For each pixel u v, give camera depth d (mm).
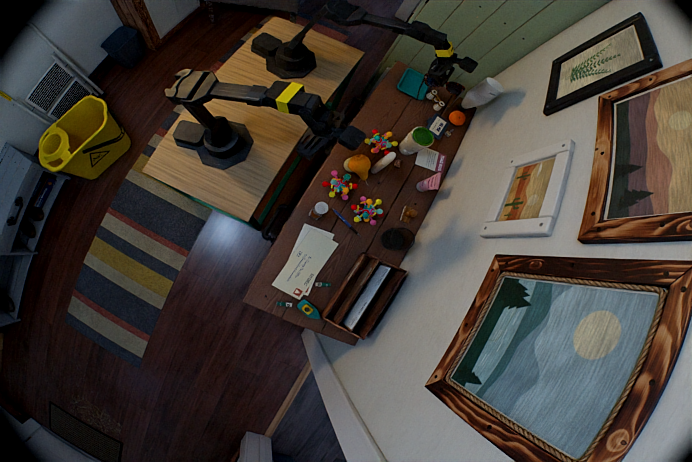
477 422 376
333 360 1115
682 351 181
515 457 275
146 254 1539
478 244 707
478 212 784
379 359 815
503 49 994
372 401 705
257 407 1664
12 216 939
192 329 1596
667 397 167
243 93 569
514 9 763
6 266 1141
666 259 255
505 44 961
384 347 833
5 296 1100
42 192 1208
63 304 1341
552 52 766
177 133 907
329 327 997
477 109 1189
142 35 1346
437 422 470
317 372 1146
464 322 565
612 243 353
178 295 1586
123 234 1500
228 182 1005
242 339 1674
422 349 668
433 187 1001
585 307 343
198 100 568
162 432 1461
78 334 1360
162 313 1551
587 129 503
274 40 1003
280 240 968
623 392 219
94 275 1428
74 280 1382
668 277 231
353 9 721
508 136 826
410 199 1090
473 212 808
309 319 982
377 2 2009
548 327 387
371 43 1969
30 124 1016
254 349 1689
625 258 322
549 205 509
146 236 1544
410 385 618
